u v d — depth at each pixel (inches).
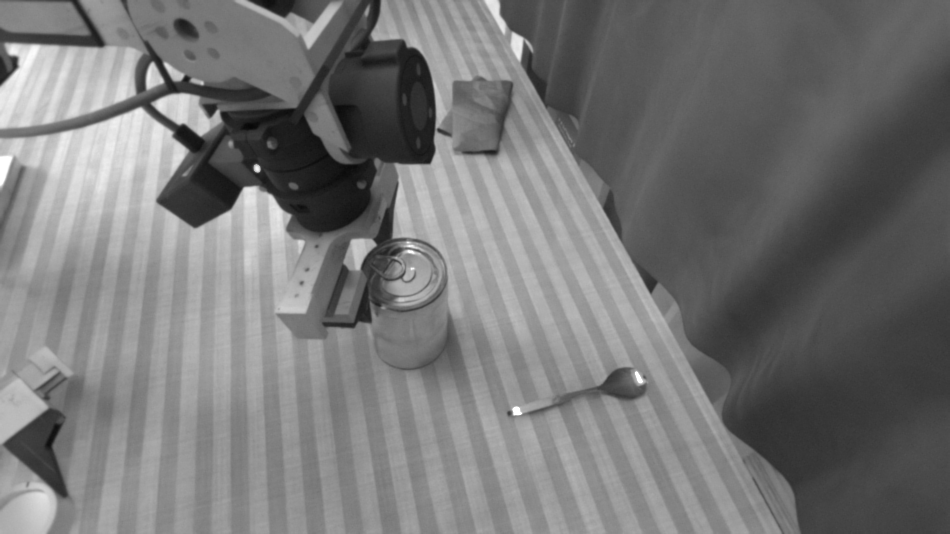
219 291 21.09
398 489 16.88
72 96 28.18
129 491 16.42
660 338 20.74
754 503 17.10
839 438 14.92
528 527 16.38
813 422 15.37
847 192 13.00
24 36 10.17
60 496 15.59
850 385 13.67
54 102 27.81
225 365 19.18
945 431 12.00
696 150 17.70
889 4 11.33
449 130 27.15
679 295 21.49
